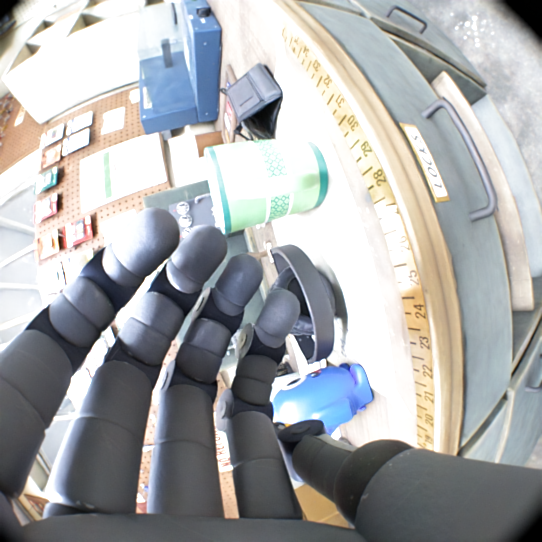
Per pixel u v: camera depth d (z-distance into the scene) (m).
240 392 0.067
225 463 0.638
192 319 0.073
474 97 0.356
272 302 0.075
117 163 0.654
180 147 0.724
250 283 0.072
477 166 0.129
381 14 0.201
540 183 0.317
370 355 0.214
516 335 0.247
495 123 0.354
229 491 0.628
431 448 0.128
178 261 0.059
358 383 0.224
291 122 0.227
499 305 0.162
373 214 0.160
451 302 0.132
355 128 0.140
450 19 0.270
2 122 0.513
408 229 0.130
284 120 0.240
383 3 0.226
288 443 0.058
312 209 0.255
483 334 0.151
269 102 0.221
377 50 0.165
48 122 0.610
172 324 0.058
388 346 0.181
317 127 0.186
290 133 0.239
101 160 0.642
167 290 0.059
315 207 0.234
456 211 0.153
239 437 0.053
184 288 0.061
